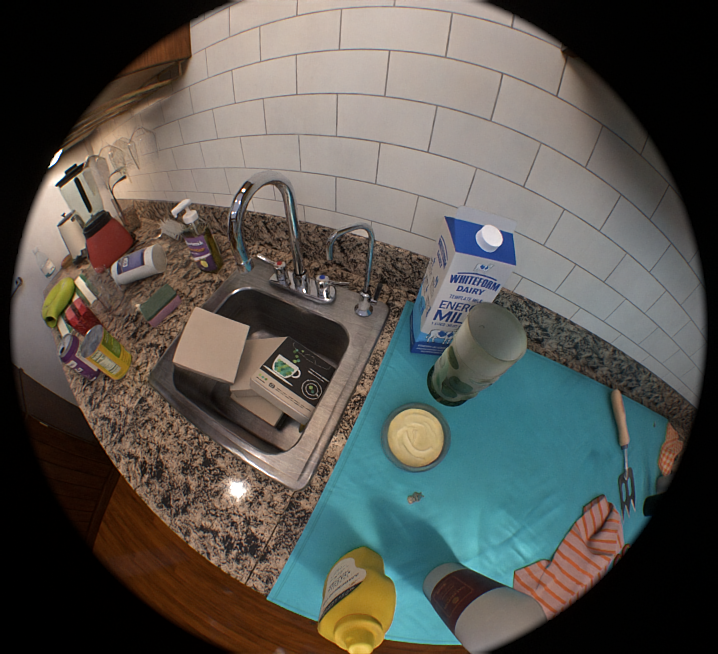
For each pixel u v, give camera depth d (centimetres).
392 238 43.4
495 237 23.0
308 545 24.0
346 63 20.6
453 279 27.3
